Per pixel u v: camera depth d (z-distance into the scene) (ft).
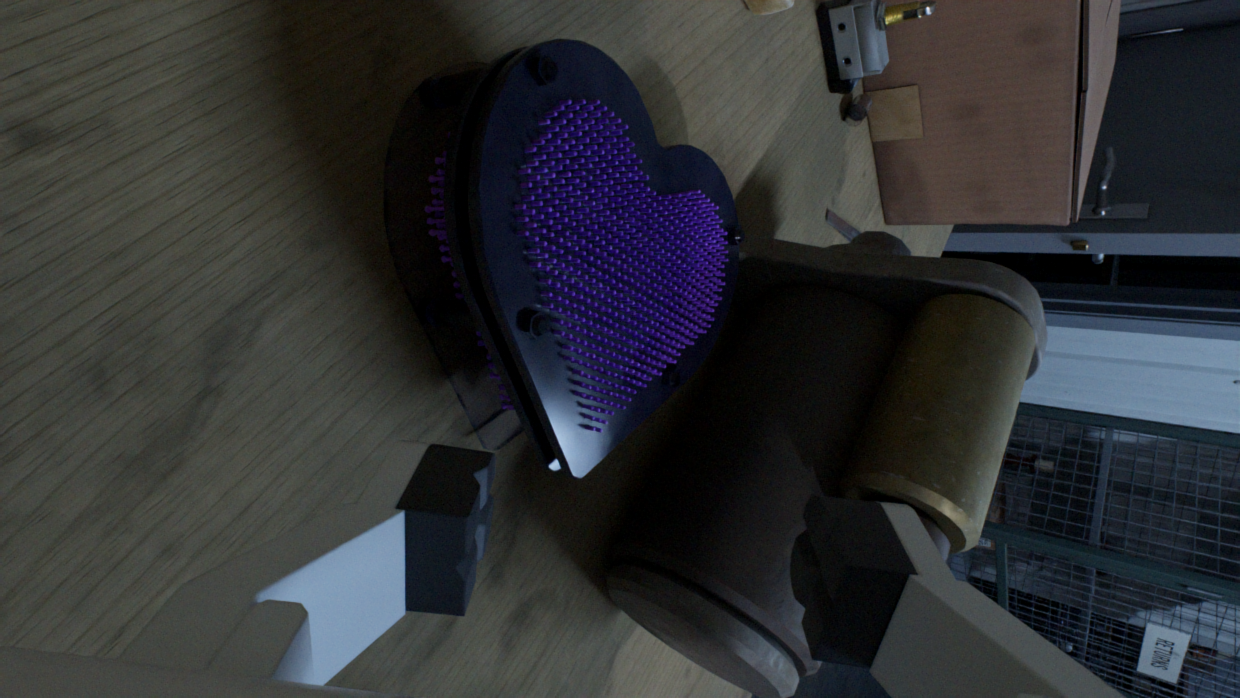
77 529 0.542
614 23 0.995
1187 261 13.286
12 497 0.508
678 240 0.837
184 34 0.565
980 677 0.246
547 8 0.887
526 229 0.649
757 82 1.360
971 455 0.867
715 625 0.877
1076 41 1.495
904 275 1.079
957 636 0.253
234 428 0.630
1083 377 7.156
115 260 0.543
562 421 0.720
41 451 0.519
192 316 0.592
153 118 0.554
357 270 0.712
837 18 1.517
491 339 0.679
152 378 0.573
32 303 0.505
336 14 0.665
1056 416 7.467
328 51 0.663
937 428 0.884
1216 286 12.991
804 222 1.617
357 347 0.721
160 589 0.594
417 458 0.299
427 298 0.779
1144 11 4.799
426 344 0.791
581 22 0.940
